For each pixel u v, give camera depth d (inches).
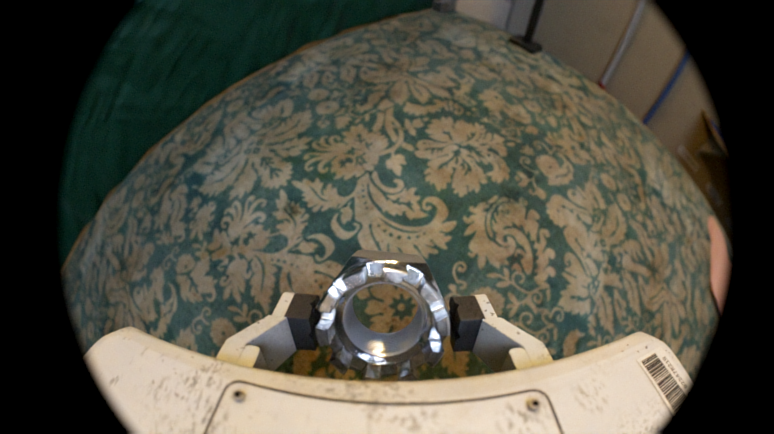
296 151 9.89
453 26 16.82
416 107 11.25
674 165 11.36
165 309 6.62
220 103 11.81
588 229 8.57
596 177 9.88
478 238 8.32
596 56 28.33
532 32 14.71
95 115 5.75
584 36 27.39
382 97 11.56
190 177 9.33
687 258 7.86
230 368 1.99
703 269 7.45
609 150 10.93
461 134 10.52
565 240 8.34
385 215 8.63
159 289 6.93
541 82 13.40
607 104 13.41
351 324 3.93
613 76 28.26
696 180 23.48
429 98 11.63
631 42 21.26
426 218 8.62
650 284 7.37
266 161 9.66
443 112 11.16
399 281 3.11
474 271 7.80
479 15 25.19
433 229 8.44
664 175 10.63
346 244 8.13
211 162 9.70
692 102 17.49
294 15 12.21
